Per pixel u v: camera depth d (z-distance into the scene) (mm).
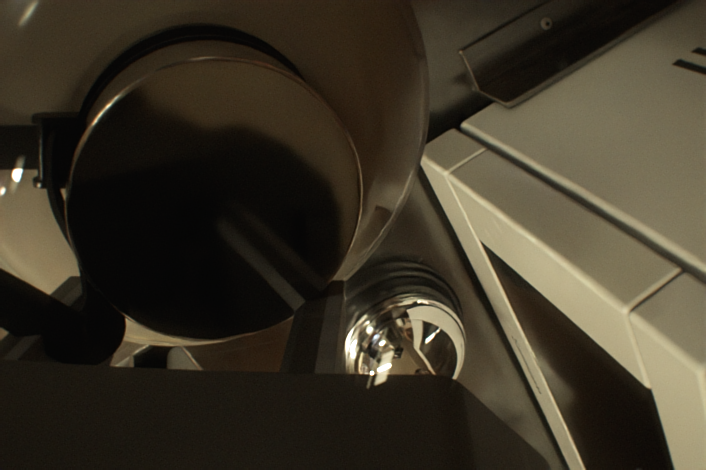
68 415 81
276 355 474
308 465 74
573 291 291
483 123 417
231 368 468
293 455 76
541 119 388
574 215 305
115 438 77
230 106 122
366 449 77
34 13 147
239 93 122
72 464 73
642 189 296
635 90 365
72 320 124
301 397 85
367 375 90
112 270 127
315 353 119
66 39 148
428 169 422
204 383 88
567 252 288
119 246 126
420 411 83
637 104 353
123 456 75
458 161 394
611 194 304
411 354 427
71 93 151
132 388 86
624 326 255
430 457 76
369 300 449
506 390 544
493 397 543
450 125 449
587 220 298
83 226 122
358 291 456
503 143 387
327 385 88
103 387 86
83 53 149
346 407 84
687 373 219
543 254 302
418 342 429
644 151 317
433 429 80
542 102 404
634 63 390
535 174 355
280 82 123
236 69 120
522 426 564
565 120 375
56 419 80
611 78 388
